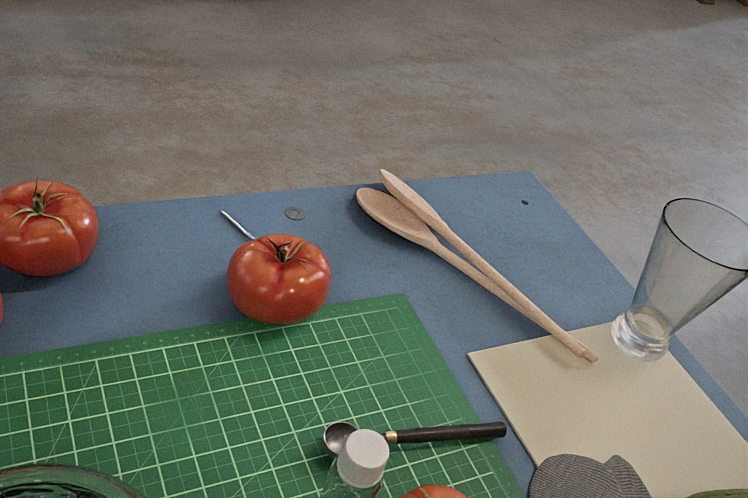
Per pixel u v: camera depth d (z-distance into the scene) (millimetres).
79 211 591
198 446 519
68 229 578
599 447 607
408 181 833
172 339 584
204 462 511
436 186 839
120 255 641
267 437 538
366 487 457
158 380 552
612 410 642
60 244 571
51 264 576
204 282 642
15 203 584
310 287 591
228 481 505
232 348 591
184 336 589
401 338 645
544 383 646
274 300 583
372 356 621
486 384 631
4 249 563
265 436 538
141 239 662
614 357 693
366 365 612
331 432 546
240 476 510
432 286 710
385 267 714
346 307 657
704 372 712
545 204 866
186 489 494
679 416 656
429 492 473
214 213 712
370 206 761
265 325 618
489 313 701
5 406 507
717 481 611
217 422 537
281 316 590
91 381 538
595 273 789
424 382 613
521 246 793
